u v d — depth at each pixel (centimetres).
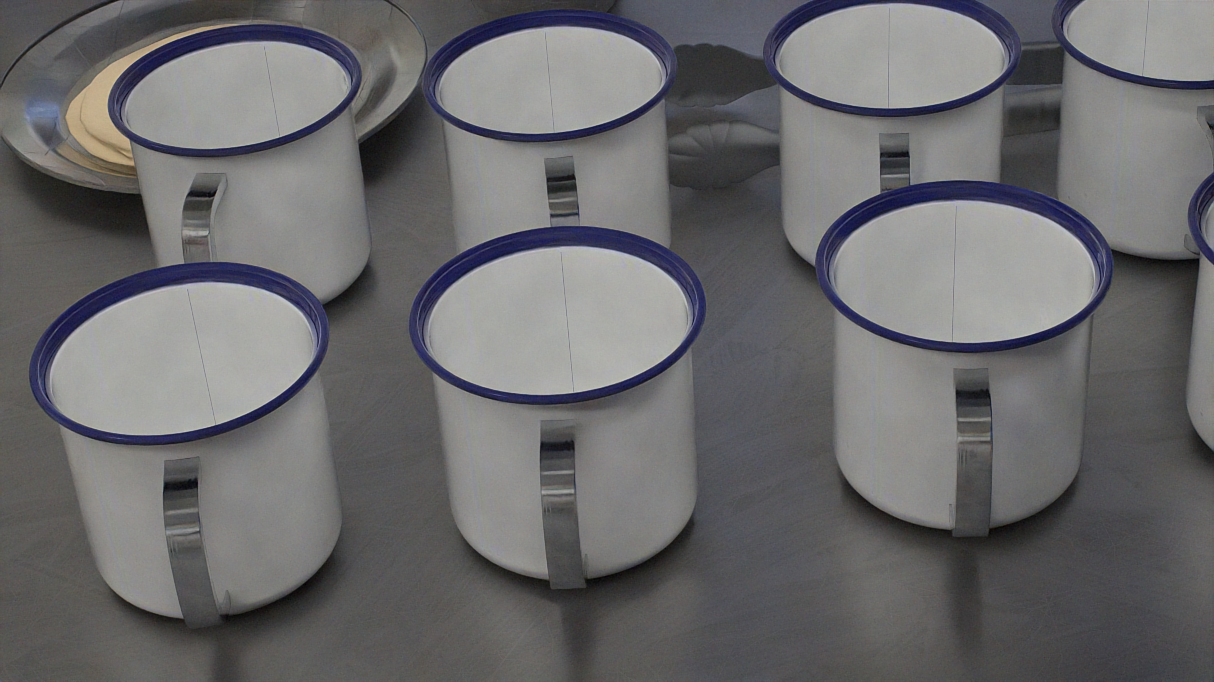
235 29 85.2
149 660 69.9
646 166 80.8
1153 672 66.9
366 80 96.9
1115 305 81.4
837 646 68.6
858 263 73.5
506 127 86.5
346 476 76.4
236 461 67.4
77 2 105.0
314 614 71.1
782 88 81.0
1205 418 73.5
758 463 75.6
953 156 79.6
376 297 84.7
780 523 73.2
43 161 91.5
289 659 69.6
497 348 74.5
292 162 79.8
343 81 83.5
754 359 80.2
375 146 93.2
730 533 72.9
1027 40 96.8
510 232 80.9
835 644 68.6
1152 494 73.1
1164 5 85.3
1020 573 70.6
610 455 68.2
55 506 76.1
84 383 72.0
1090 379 78.1
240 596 70.2
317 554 71.5
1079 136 82.2
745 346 80.8
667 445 69.5
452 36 100.2
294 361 73.1
